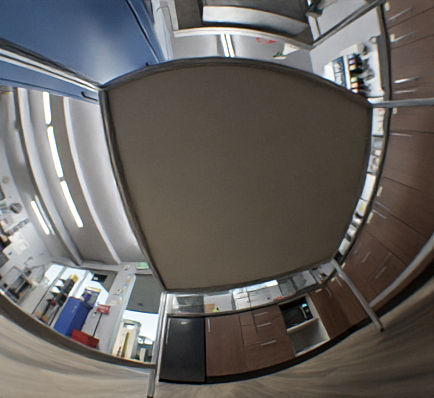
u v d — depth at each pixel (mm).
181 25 228
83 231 2829
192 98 388
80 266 3108
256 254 742
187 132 455
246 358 841
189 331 1231
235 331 1161
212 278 848
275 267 813
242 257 752
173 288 920
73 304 1696
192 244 705
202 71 327
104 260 3125
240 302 1550
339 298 932
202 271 811
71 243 2912
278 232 665
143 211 618
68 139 1656
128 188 564
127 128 439
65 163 1878
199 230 662
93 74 339
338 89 237
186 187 561
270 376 549
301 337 1107
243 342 1018
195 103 398
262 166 506
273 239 689
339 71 432
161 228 661
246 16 155
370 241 628
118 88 347
